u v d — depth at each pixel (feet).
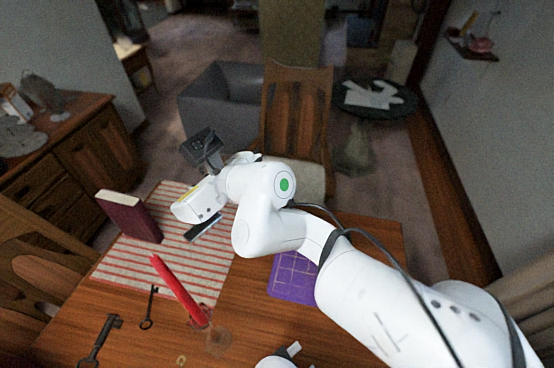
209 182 1.621
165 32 16.322
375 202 6.538
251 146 4.964
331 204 6.488
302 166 5.156
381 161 7.649
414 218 6.190
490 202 5.567
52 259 2.574
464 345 0.629
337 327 2.366
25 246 2.369
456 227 6.058
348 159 7.174
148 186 6.909
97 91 6.803
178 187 3.576
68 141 4.620
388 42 11.628
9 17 4.739
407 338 0.692
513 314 3.691
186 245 2.943
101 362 2.175
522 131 4.963
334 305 0.858
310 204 1.273
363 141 6.831
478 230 5.770
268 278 2.688
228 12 19.519
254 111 5.277
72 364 2.164
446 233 5.941
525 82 5.055
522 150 4.901
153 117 9.316
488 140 5.907
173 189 3.552
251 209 1.189
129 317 2.421
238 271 2.740
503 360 0.633
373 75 11.882
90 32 6.376
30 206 4.157
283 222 1.259
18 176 3.957
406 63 8.254
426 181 7.123
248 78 6.684
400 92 6.088
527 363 0.794
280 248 1.266
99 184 5.447
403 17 10.852
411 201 6.564
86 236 5.260
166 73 11.979
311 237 1.353
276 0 9.172
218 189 1.462
